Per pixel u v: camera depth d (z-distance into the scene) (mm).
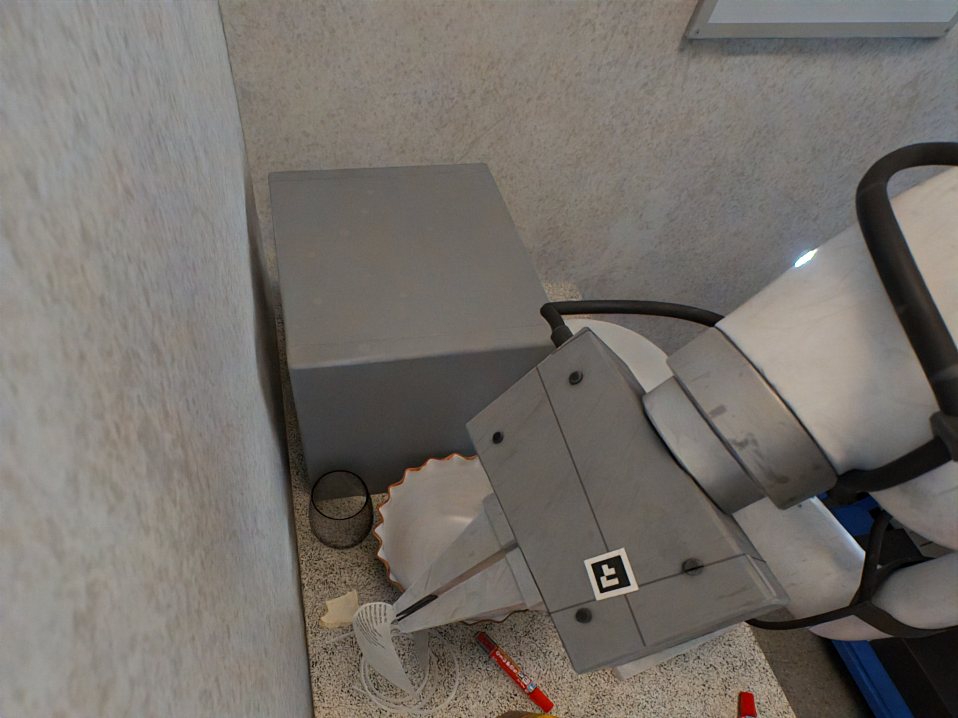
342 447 637
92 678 99
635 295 1174
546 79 746
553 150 841
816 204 1034
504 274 577
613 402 212
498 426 253
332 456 651
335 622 662
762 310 172
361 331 521
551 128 809
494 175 861
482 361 537
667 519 190
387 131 771
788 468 169
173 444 176
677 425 188
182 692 152
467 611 274
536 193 904
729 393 171
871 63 807
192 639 169
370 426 607
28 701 79
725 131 864
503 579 259
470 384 568
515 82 742
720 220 1027
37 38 112
